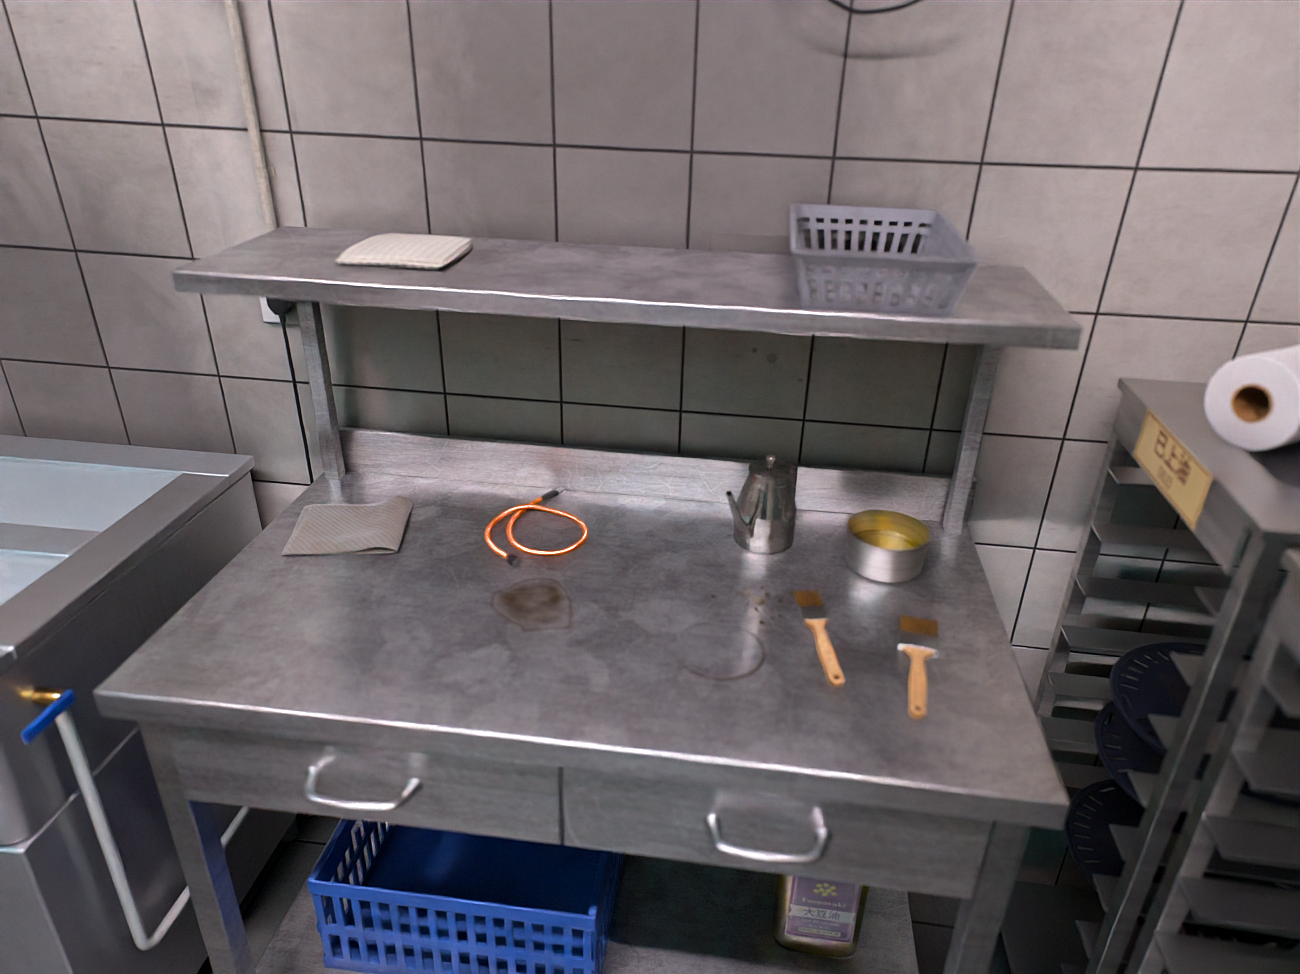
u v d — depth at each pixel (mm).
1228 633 958
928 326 1029
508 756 1012
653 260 1241
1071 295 1294
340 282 1100
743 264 1233
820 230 1297
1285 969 1027
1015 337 1021
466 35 1243
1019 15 1148
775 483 1313
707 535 1399
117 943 1324
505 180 1325
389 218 1375
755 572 1308
